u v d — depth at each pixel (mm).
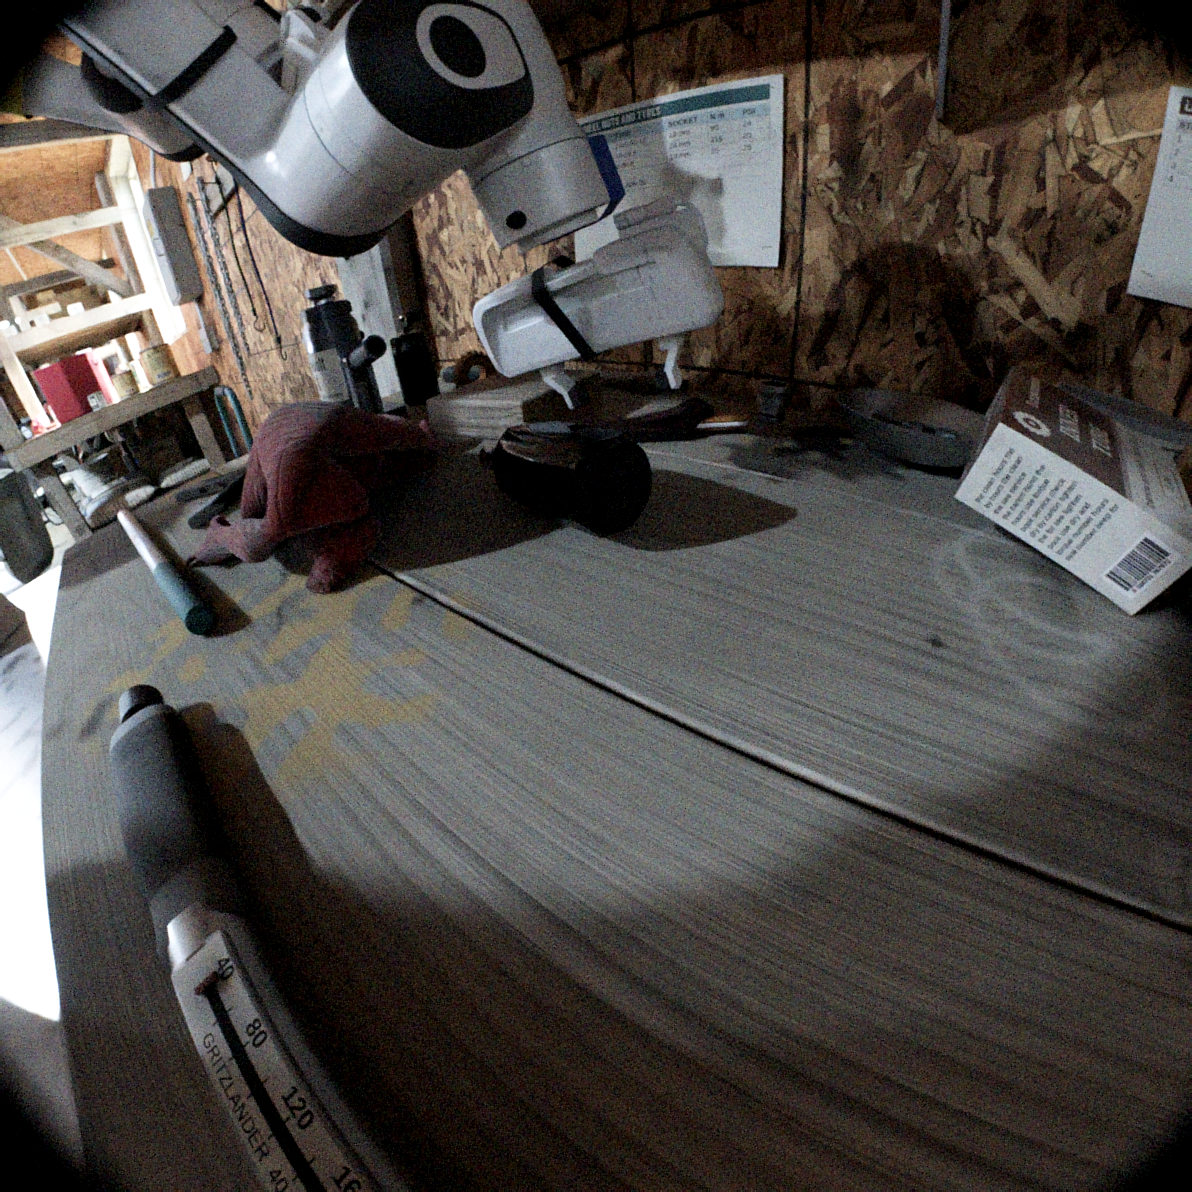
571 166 222
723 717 160
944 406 362
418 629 209
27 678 301
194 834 104
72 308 1722
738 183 382
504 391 425
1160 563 151
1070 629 174
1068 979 73
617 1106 71
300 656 197
